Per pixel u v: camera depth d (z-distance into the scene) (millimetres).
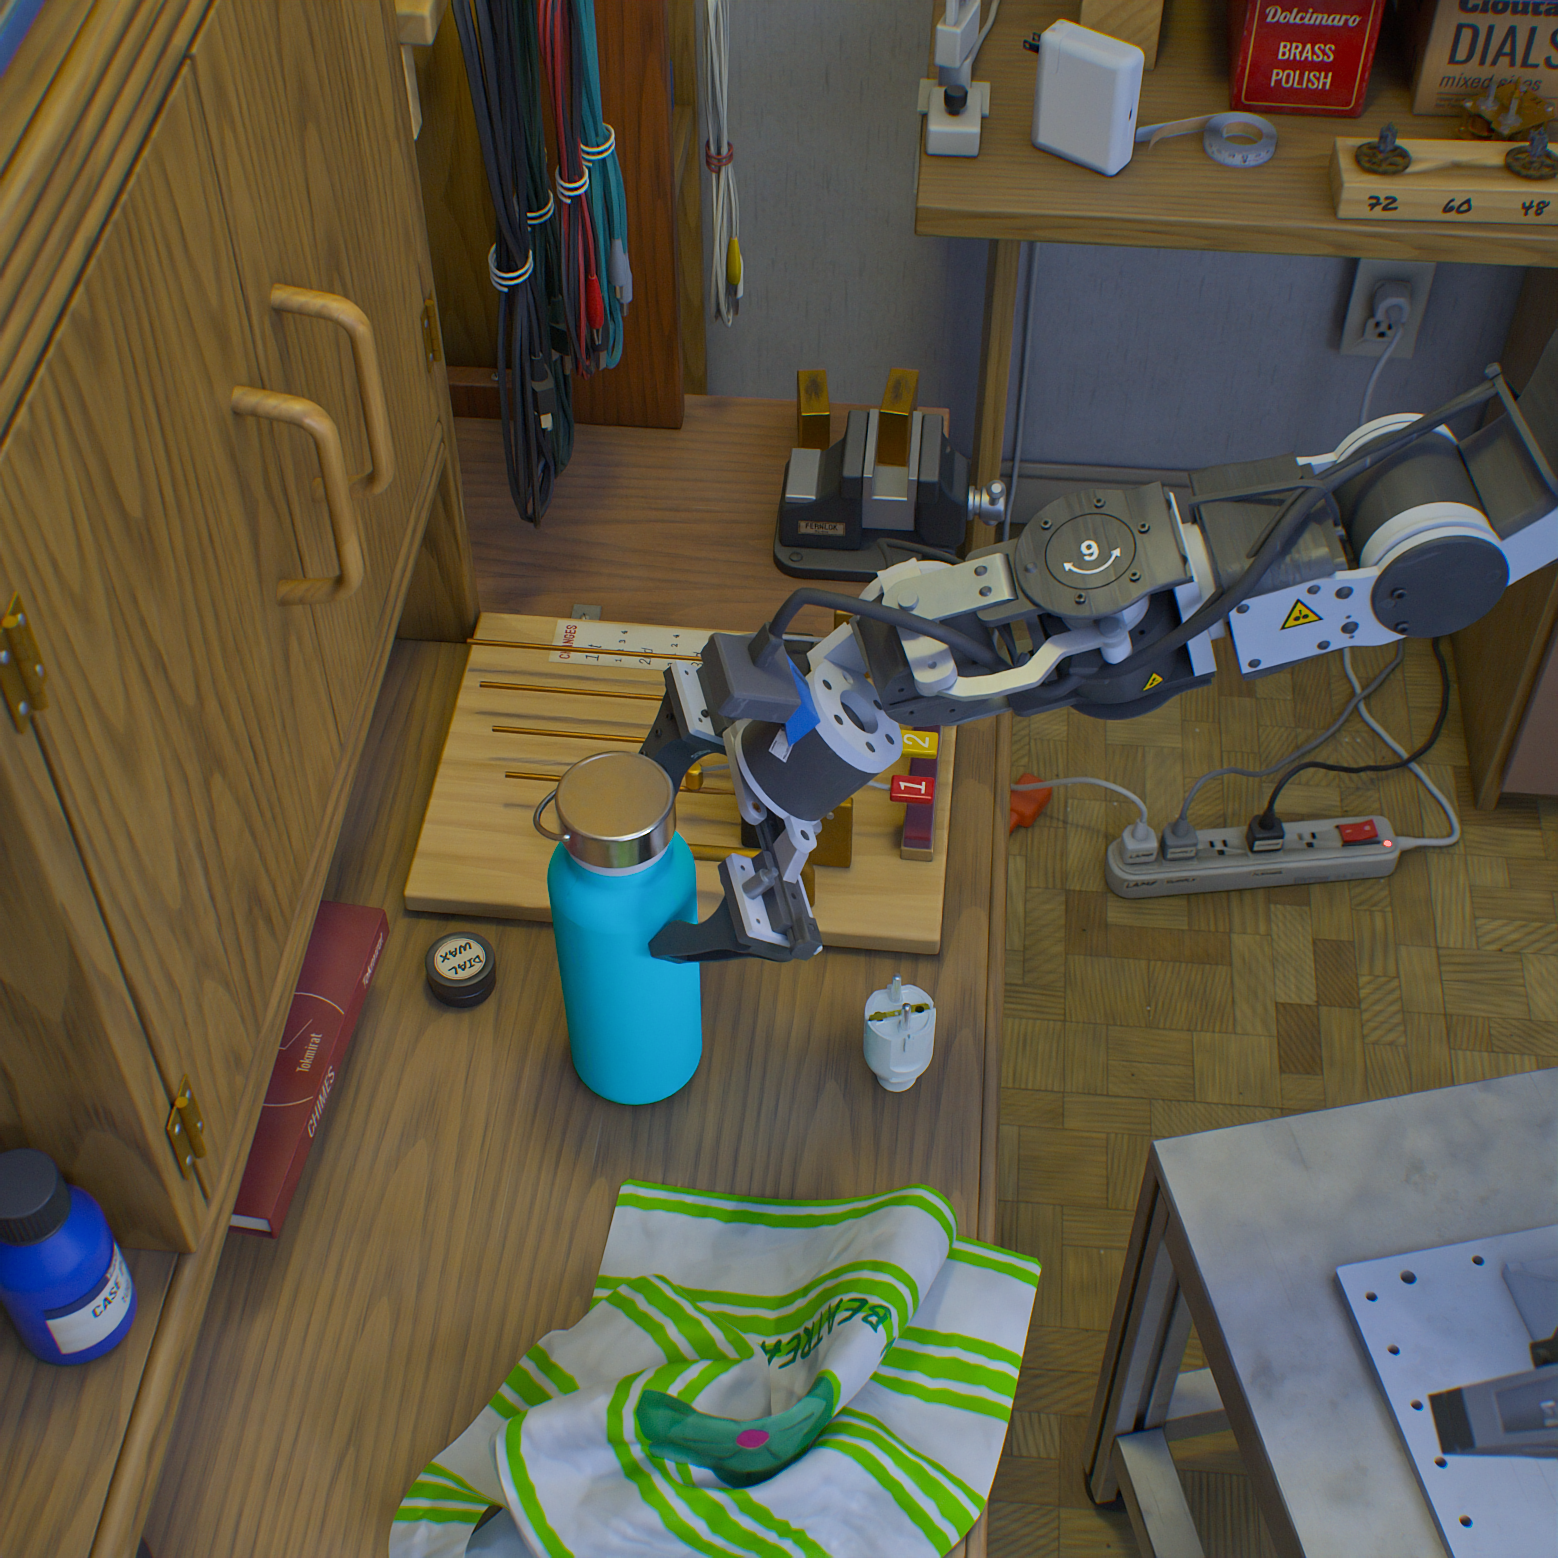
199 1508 1065
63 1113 869
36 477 720
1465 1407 686
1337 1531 1269
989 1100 1211
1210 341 2309
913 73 2113
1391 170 1657
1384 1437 1306
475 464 1577
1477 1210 1402
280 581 997
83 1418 897
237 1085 983
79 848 784
